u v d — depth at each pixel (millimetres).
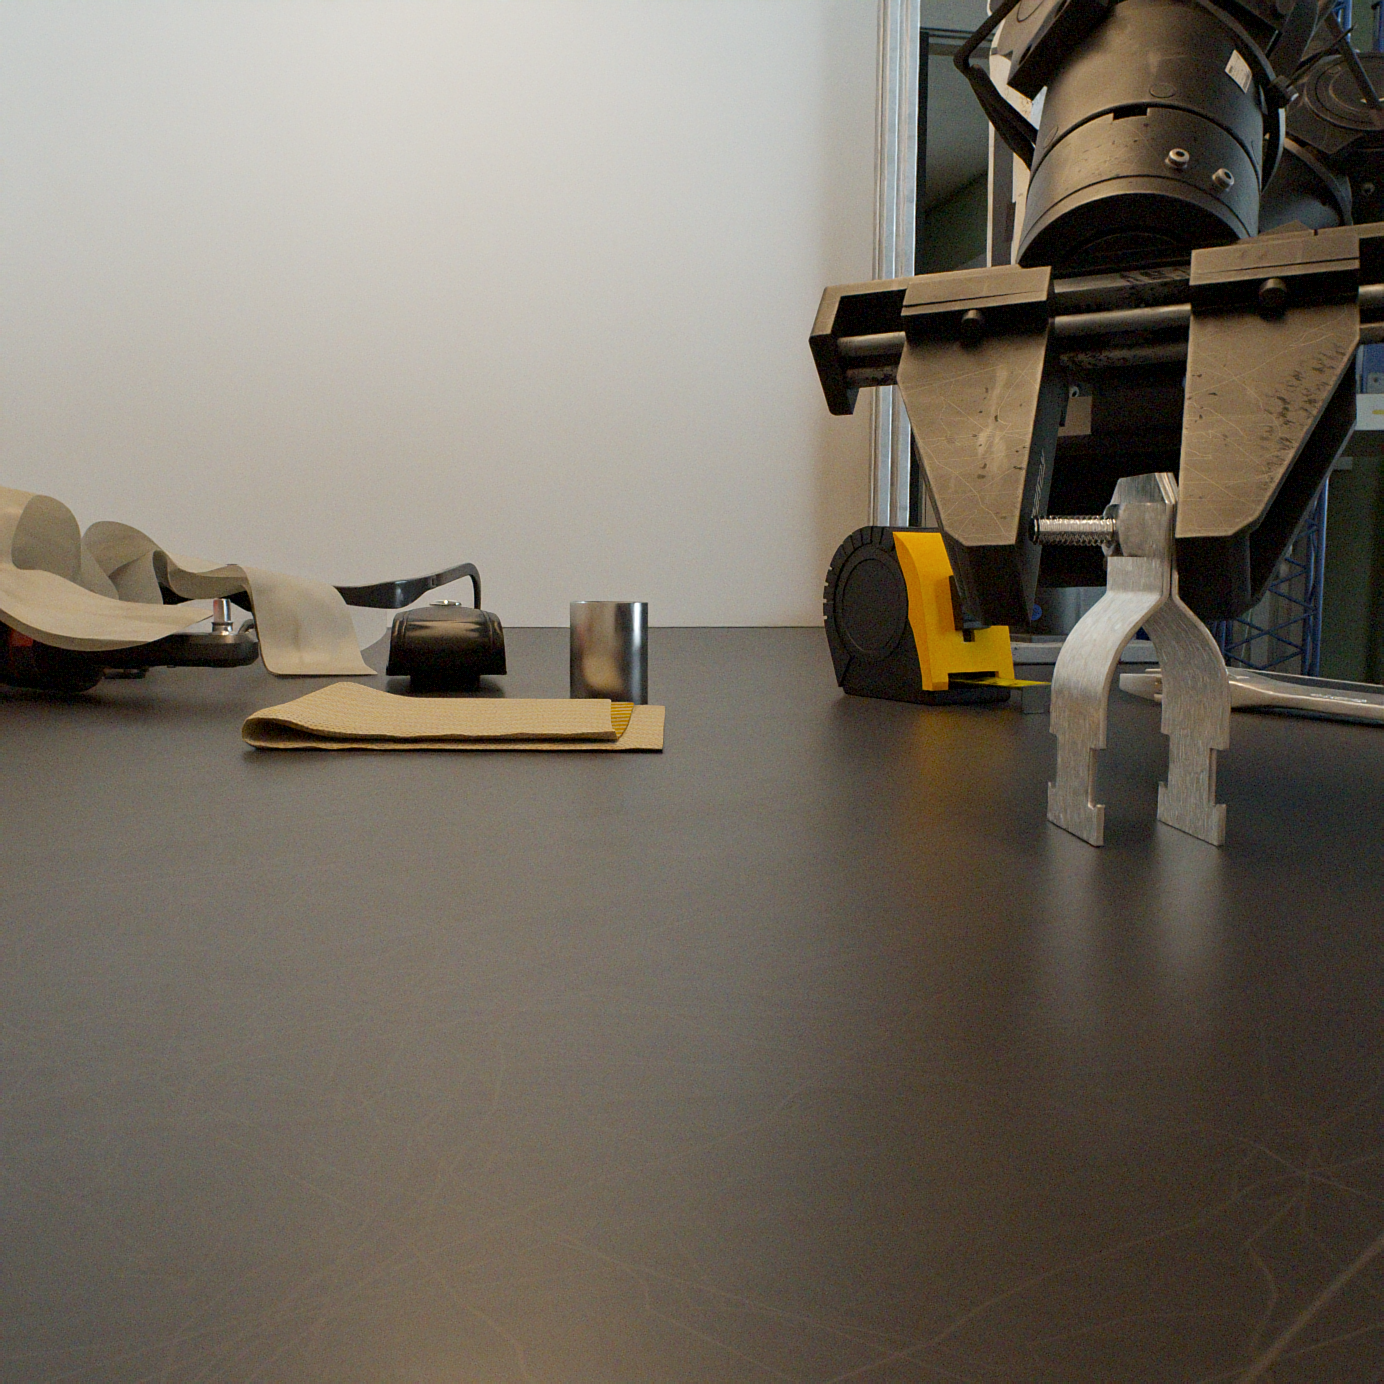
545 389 1271
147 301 1194
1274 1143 143
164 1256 118
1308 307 311
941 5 3018
